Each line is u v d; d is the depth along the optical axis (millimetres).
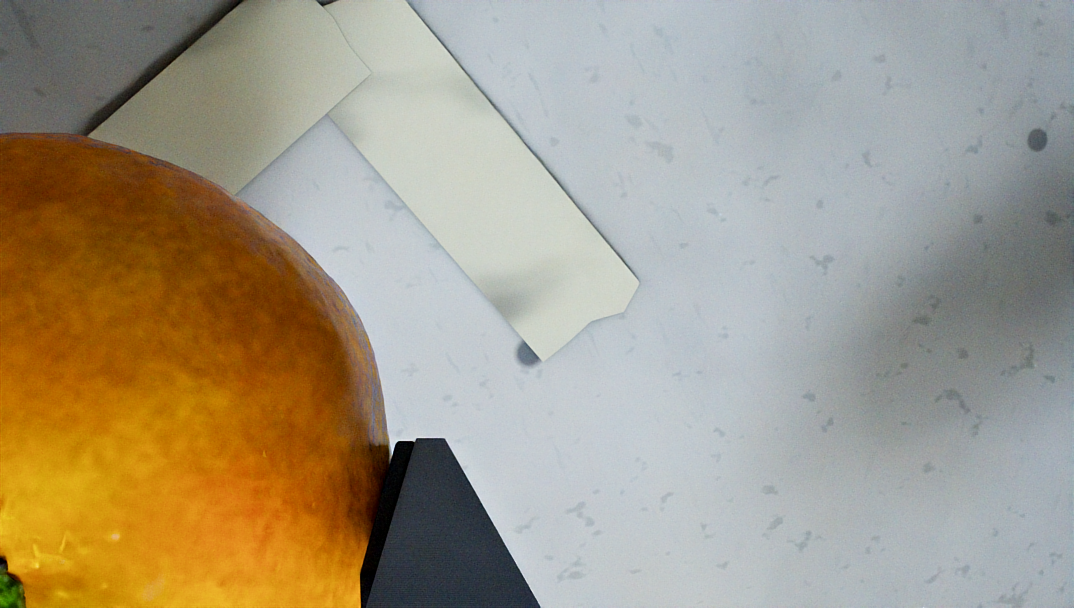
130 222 138
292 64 218
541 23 228
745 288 241
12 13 208
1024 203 252
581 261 232
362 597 130
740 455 243
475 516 136
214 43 215
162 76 213
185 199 143
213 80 215
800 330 244
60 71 210
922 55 245
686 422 240
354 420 146
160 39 214
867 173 244
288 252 147
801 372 245
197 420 133
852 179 244
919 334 250
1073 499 260
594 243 233
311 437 140
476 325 230
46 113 211
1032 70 250
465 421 231
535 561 236
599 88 231
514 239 229
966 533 256
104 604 132
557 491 236
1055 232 254
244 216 147
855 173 244
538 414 234
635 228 235
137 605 132
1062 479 259
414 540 130
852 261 245
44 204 137
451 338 229
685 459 241
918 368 250
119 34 212
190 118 215
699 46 235
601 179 233
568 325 233
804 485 247
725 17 235
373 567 130
